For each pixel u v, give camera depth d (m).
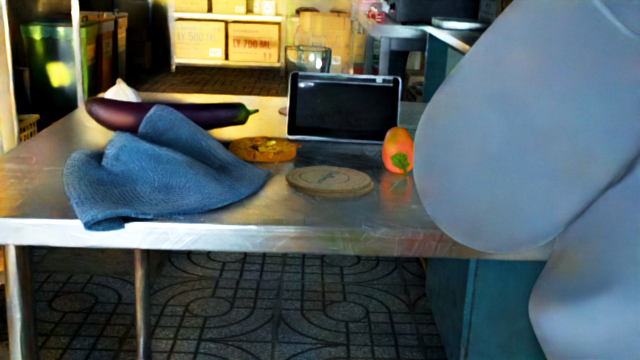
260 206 0.694
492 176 0.255
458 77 0.258
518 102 0.238
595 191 0.243
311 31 6.409
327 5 6.803
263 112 1.133
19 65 4.334
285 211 0.683
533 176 0.246
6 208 0.657
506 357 1.646
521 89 0.236
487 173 0.256
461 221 0.274
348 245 0.654
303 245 0.653
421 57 4.439
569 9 0.213
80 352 1.855
